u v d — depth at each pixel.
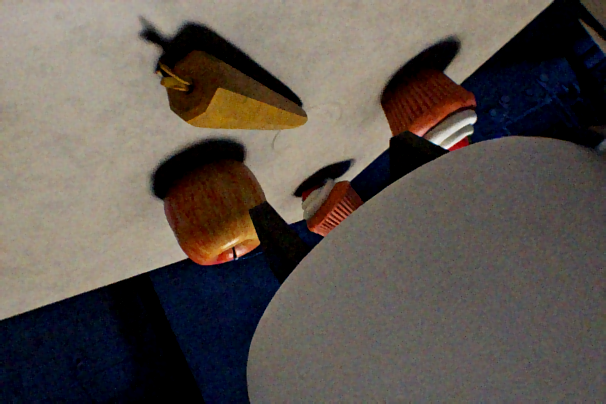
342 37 0.209
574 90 5.841
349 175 0.495
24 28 0.113
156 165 0.233
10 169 0.167
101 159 0.198
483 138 5.481
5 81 0.126
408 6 0.212
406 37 0.243
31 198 0.196
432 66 0.297
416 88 0.287
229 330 3.111
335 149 0.375
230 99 0.160
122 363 2.569
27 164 0.171
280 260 0.067
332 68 0.234
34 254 0.253
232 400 2.828
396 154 0.083
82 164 0.194
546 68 3.576
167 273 3.088
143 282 2.758
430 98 0.282
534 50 2.854
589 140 0.062
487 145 0.050
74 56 0.133
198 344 2.919
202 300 3.124
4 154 0.157
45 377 2.283
